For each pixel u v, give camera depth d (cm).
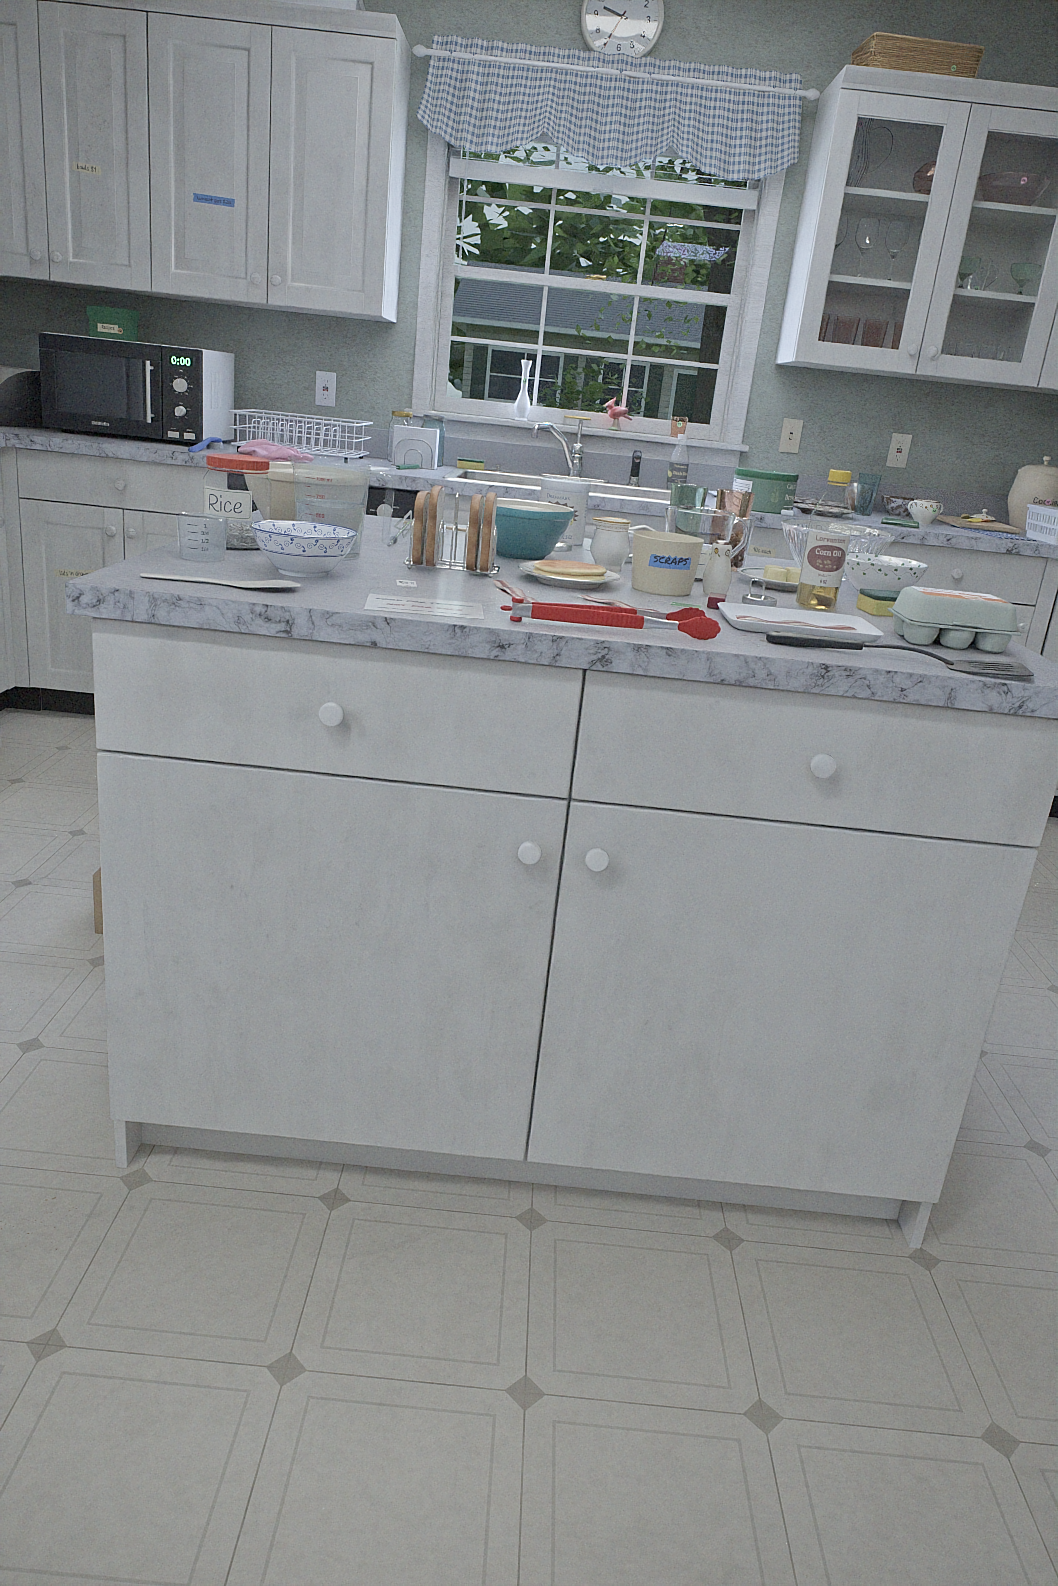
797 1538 122.1
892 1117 157.0
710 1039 153.4
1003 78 343.2
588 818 142.5
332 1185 167.5
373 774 141.2
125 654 136.7
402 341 374.4
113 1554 113.0
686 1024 152.7
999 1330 153.7
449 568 165.9
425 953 150.0
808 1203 172.5
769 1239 166.1
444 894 146.8
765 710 136.9
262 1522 117.7
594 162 347.4
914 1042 152.7
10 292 372.5
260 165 328.6
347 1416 130.7
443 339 378.2
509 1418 132.7
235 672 137.1
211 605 132.2
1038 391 367.1
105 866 146.8
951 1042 152.5
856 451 382.5
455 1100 158.1
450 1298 149.1
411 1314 145.9
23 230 337.2
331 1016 153.8
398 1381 136.0
